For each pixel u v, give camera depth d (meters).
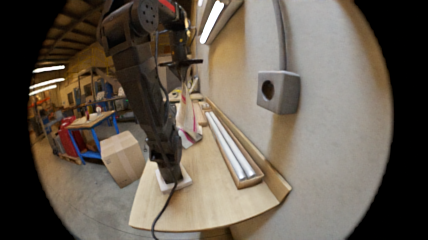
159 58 4.782
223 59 0.571
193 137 0.464
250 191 0.239
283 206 0.181
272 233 0.181
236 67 0.428
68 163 0.805
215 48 0.702
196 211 0.193
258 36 0.247
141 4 0.068
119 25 0.073
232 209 0.195
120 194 0.835
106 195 0.731
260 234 0.238
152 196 0.218
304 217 0.108
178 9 0.216
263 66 0.261
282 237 0.137
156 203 0.200
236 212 0.187
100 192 0.724
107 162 0.796
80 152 0.980
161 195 0.226
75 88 3.606
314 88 0.128
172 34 0.279
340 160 0.076
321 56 0.098
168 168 0.233
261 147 0.306
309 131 0.146
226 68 0.544
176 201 0.215
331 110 0.100
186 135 0.493
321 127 0.120
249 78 0.343
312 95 0.135
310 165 0.136
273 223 0.195
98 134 2.152
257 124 0.325
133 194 0.900
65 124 0.761
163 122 0.178
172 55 0.331
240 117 0.445
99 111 1.164
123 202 0.749
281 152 0.221
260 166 0.287
